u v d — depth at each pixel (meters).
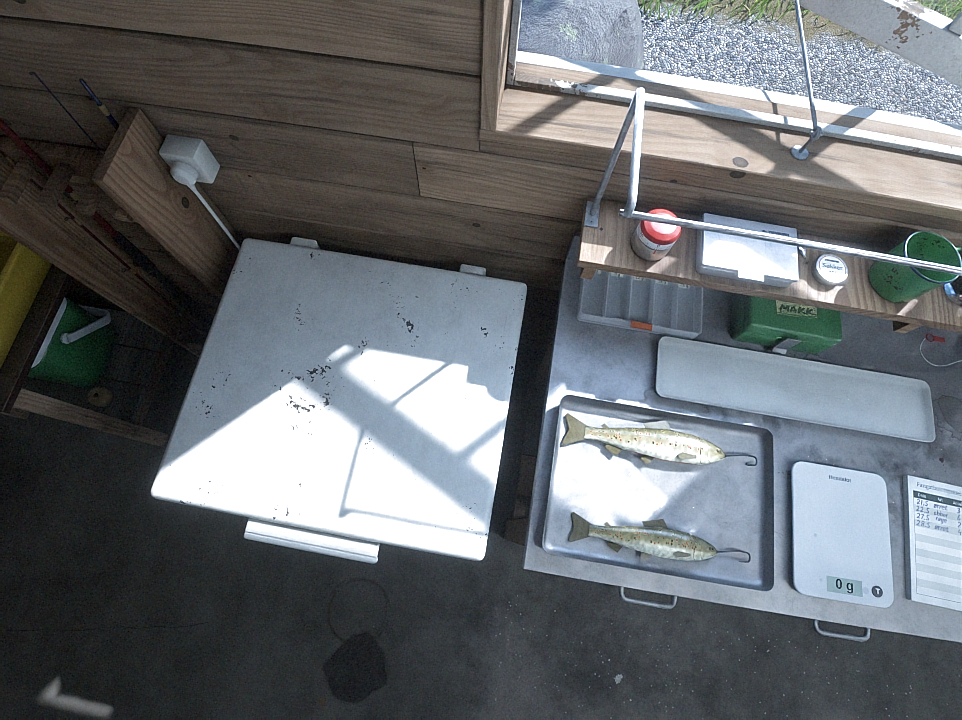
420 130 0.758
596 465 0.867
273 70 0.694
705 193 0.779
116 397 1.575
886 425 0.899
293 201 1.004
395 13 0.584
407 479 0.885
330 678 1.514
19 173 0.937
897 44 0.780
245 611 1.569
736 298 0.953
